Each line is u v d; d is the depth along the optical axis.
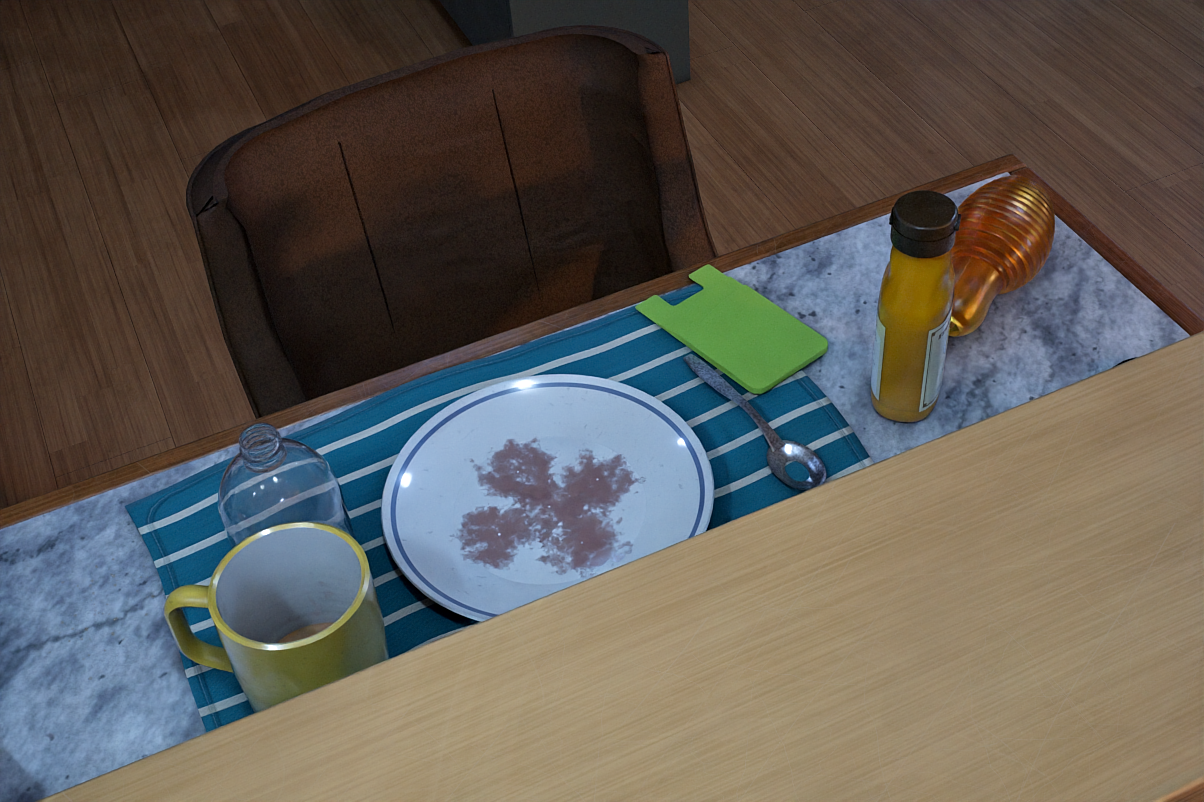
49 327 2.681
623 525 0.912
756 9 3.277
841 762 0.595
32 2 3.497
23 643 0.888
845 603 0.649
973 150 2.874
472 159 1.303
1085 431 0.711
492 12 2.929
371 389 1.020
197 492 0.959
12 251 2.842
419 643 0.865
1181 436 0.705
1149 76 3.008
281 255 1.242
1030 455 0.702
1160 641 0.626
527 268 1.370
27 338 2.664
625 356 1.024
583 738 0.610
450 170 1.298
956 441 0.711
